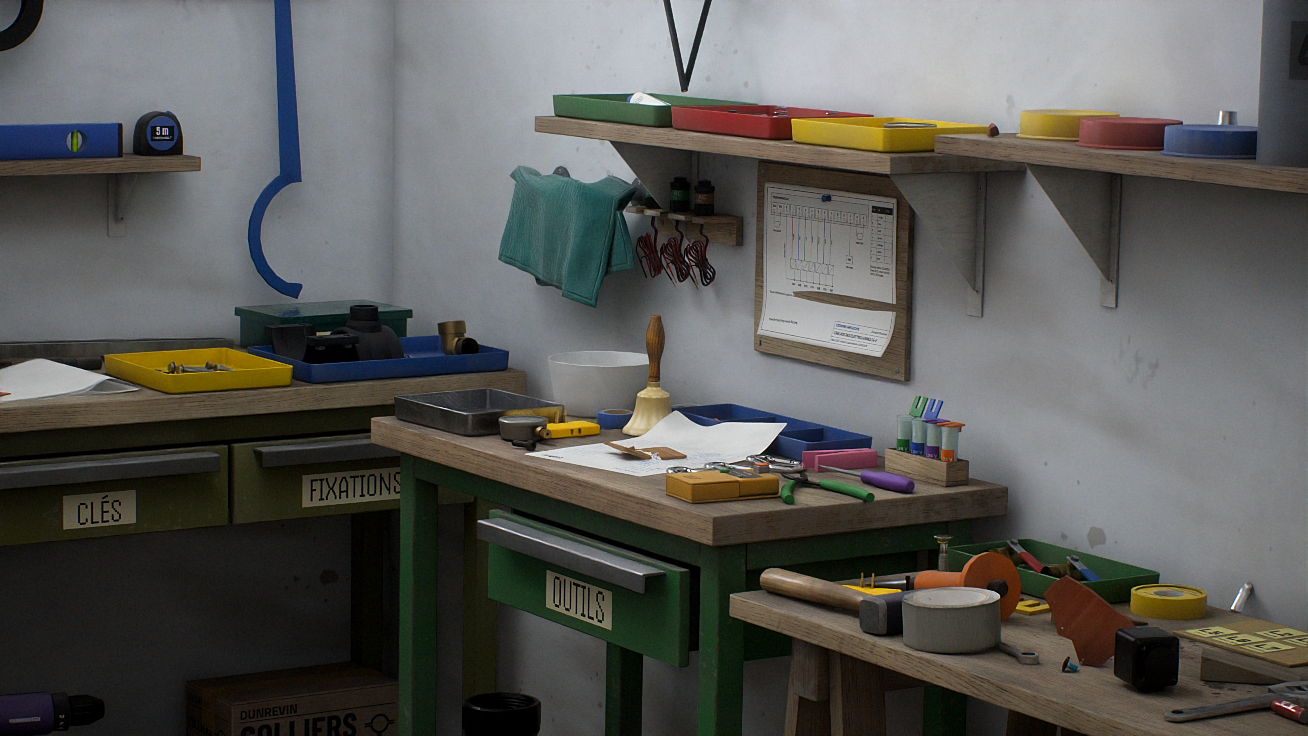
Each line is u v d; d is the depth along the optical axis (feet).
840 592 11.657
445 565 17.021
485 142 16.405
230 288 16.818
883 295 13.589
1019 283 12.880
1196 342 12.029
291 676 16.873
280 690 16.561
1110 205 12.364
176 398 14.958
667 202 14.747
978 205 13.050
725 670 12.368
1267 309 11.701
